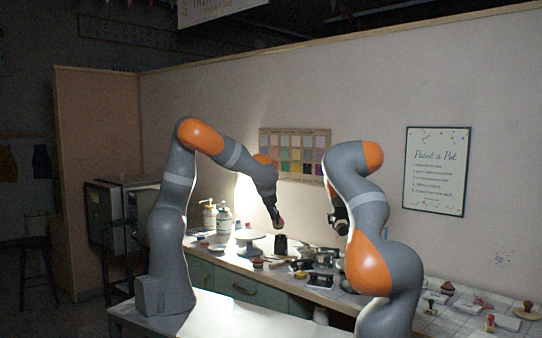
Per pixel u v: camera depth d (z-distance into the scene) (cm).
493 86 172.3
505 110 170.3
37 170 543.0
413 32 193.7
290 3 636.3
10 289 395.9
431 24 186.1
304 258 214.7
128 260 316.4
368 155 134.5
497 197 176.9
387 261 111.5
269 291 205.9
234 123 294.4
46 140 553.4
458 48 180.3
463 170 184.8
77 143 350.1
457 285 191.1
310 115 244.4
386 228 210.1
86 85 349.4
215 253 238.3
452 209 190.6
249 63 275.7
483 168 179.4
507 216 175.0
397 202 211.3
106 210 309.3
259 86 271.7
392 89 205.2
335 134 233.4
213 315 163.3
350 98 223.3
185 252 256.8
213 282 240.1
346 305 169.6
